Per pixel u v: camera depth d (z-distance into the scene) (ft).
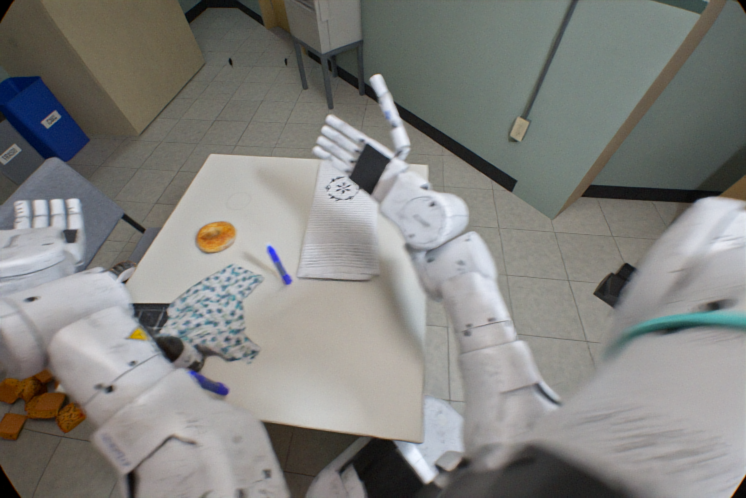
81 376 0.937
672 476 0.215
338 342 2.025
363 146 1.647
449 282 1.389
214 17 12.242
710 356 0.277
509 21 4.472
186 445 0.968
